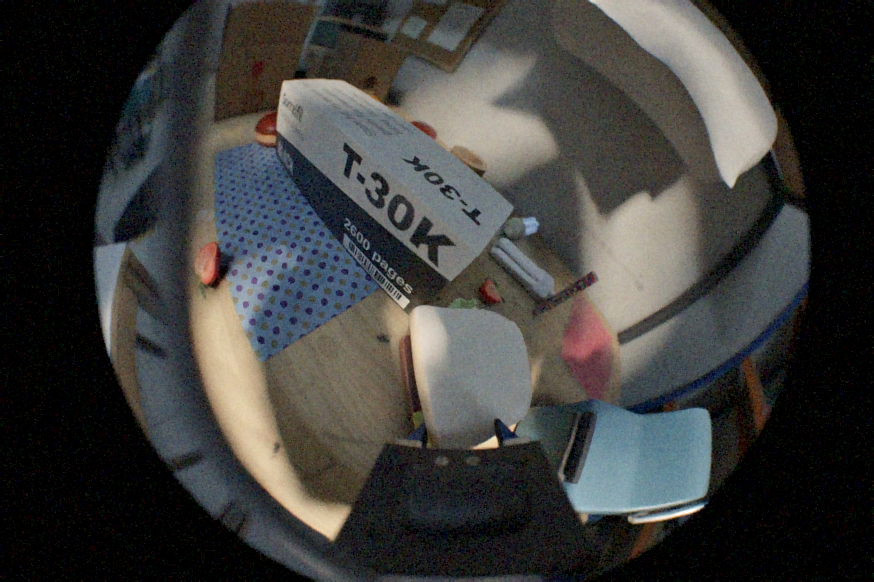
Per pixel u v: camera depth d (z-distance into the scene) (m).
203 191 0.126
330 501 0.055
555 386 0.249
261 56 0.152
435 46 0.458
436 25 0.413
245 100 0.200
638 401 0.469
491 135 0.518
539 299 0.356
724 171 0.063
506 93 0.441
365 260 0.203
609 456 0.078
